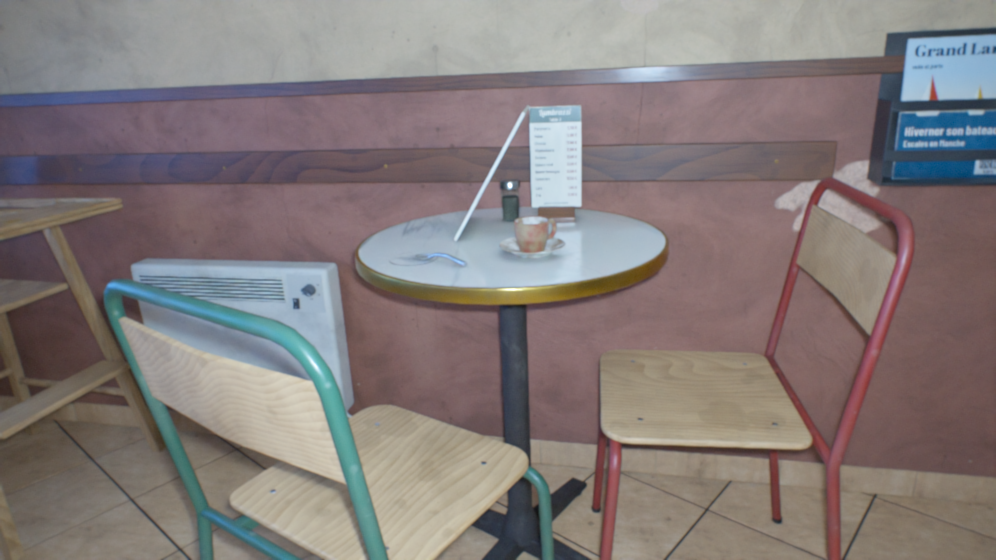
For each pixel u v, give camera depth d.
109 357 1.845
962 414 1.524
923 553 1.433
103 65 1.724
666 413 1.176
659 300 1.596
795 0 1.334
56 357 2.090
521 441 1.386
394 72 1.561
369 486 1.007
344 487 1.007
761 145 1.420
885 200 1.415
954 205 1.389
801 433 1.095
